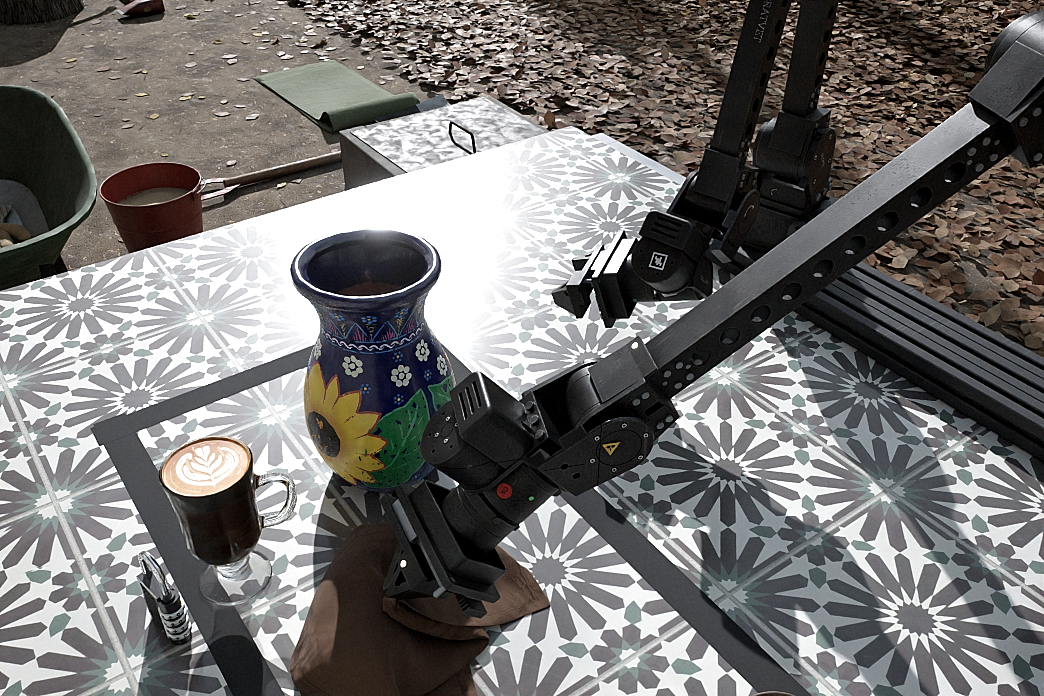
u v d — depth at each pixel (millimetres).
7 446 1018
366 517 940
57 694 778
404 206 1467
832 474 996
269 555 900
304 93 3769
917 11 5369
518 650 817
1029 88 608
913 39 5054
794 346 1180
